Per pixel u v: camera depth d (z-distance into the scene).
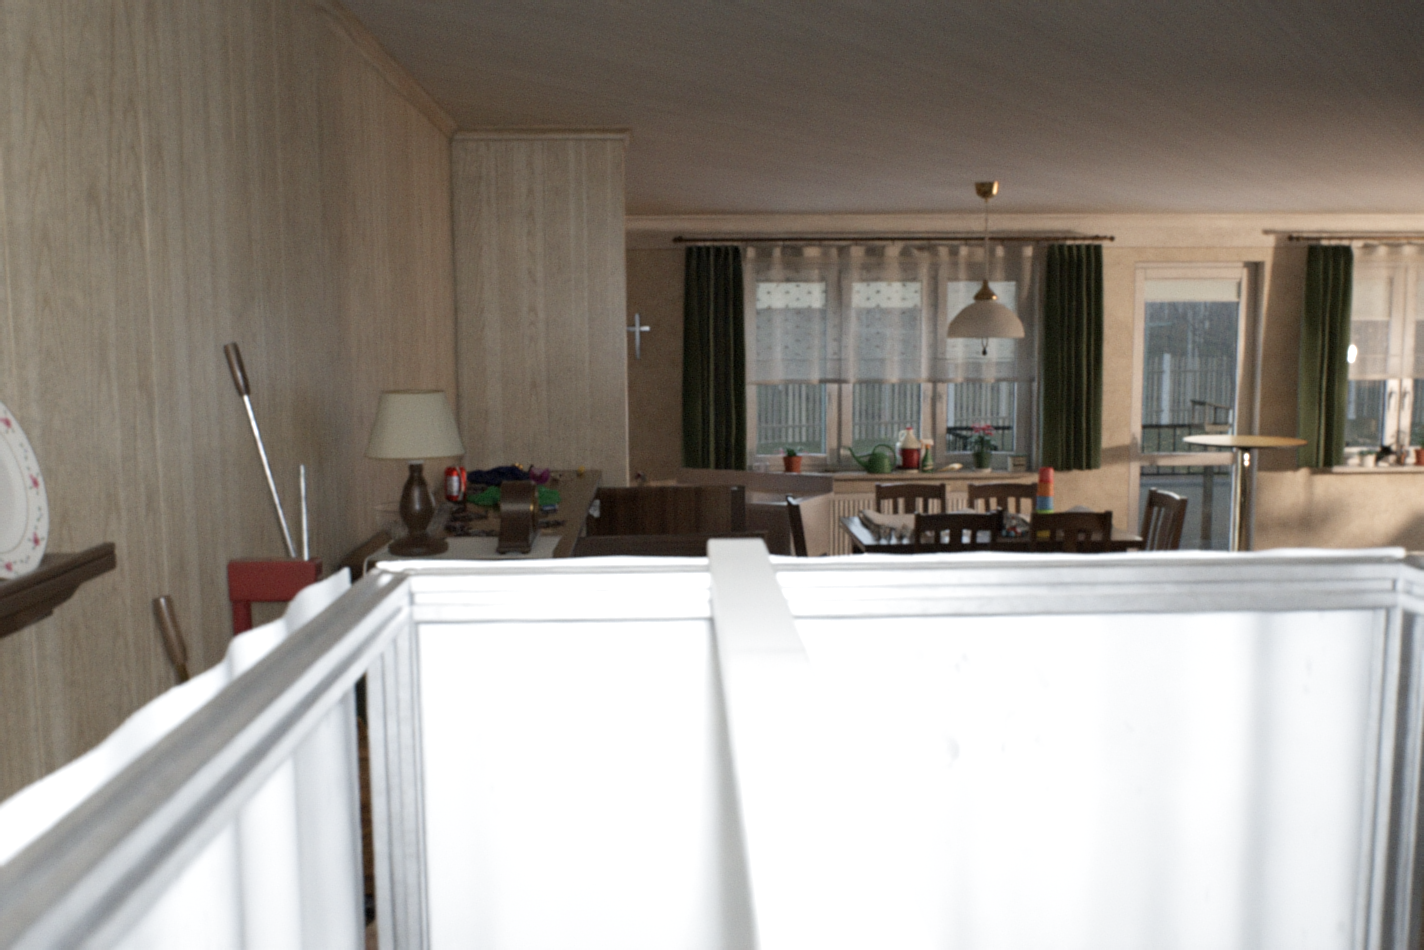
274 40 2.411
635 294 8.260
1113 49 3.335
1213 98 4.057
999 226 8.298
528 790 0.852
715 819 0.858
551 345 4.644
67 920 0.343
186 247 1.945
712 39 3.198
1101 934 0.867
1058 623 0.846
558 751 0.850
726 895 0.866
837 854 0.327
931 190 6.756
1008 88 3.879
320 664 0.592
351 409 3.003
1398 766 0.818
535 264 4.608
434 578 0.790
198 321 1.994
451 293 4.519
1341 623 0.853
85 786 0.450
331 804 0.781
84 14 1.594
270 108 2.383
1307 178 6.268
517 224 4.589
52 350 1.503
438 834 0.859
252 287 2.267
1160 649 0.855
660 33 3.128
